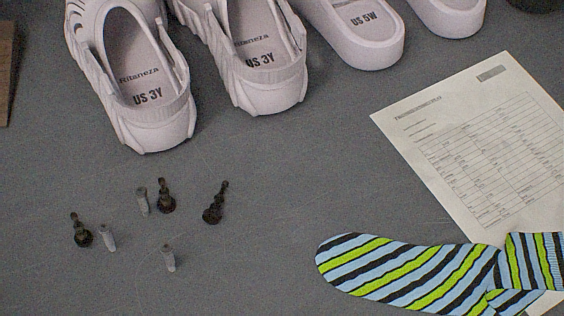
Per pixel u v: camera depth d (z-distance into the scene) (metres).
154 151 0.711
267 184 0.702
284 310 0.631
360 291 0.639
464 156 0.720
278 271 0.652
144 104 0.716
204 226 0.677
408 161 0.717
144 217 0.682
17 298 0.634
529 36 0.813
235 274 0.650
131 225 0.677
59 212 0.684
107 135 0.734
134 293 0.639
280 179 0.706
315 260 0.657
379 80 0.774
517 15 0.831
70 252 0.661
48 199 0.692
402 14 0.828
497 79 0.776
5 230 0.672
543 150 0.725
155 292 0.640
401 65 0.786
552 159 0.719
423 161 0.717
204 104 0.755
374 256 0.658
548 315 0.626
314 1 0.787
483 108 0.754
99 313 0.628
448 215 0.684
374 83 0.771
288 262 0.657
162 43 0.761
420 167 0.713
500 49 0.801
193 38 0.806
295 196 0.695
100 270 0.651
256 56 0.750
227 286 0.644
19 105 0.755
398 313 0.629
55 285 0.642
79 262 0.655
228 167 0.713
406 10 0.832
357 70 0.781
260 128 0.739
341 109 0.752
